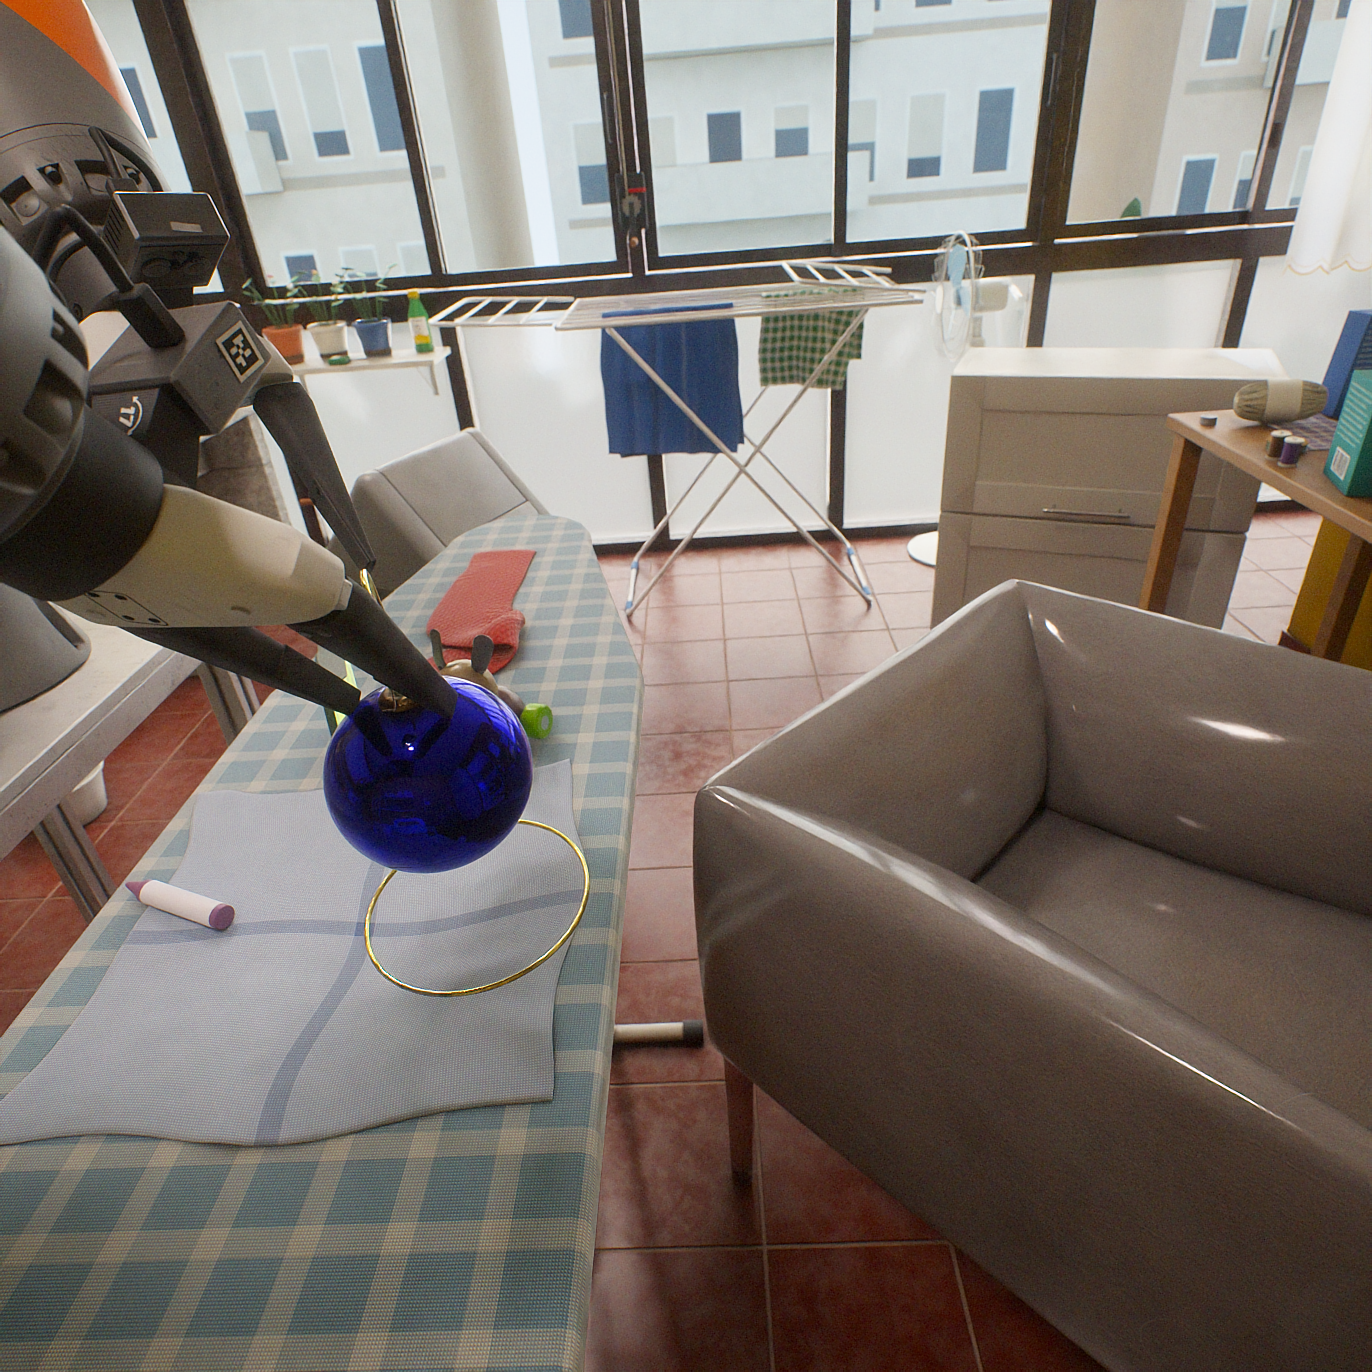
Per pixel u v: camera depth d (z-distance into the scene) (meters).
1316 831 1.020
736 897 0.942
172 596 0.276
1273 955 0.972
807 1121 1.033
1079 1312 0.807
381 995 0.526
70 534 0.236
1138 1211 0.696
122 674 0.940
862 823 0.978
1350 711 1.007
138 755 2.410
